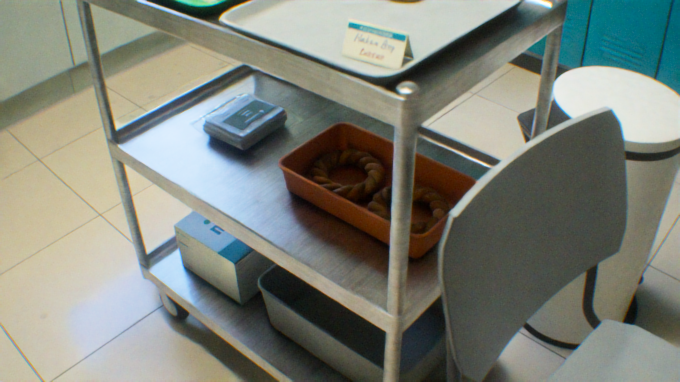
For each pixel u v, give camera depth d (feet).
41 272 5.746
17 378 4.784
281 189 3.972
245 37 2.816
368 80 2.566
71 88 8.274
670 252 5.808
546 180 2.620
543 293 2.768
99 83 4.062
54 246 6.029
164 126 4.564
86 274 5.732
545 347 5.019
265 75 5.116
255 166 4.162
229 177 4.076
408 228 2.760
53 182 6.844
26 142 7.500
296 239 3.620
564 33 7.845
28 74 7.474
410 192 2.644
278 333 4.570
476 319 2.422
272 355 4.416
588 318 3.335
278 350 4.450
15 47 7.184
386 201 3.745
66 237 6.131
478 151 4.144
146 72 8.792
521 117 4.162
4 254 5.935
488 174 2.377
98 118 7.871
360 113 4.641
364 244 3.579
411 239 3.379
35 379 4.786
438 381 4.217
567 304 4.743
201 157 4.252
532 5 3.286
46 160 7.182
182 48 9.348
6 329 5.187
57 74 8.020
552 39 3.333
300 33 2.988
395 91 2.561
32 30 7.267
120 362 4.956
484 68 2.707
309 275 3.381
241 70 5.134
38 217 6.375
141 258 4.989
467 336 2.384
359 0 3.301
